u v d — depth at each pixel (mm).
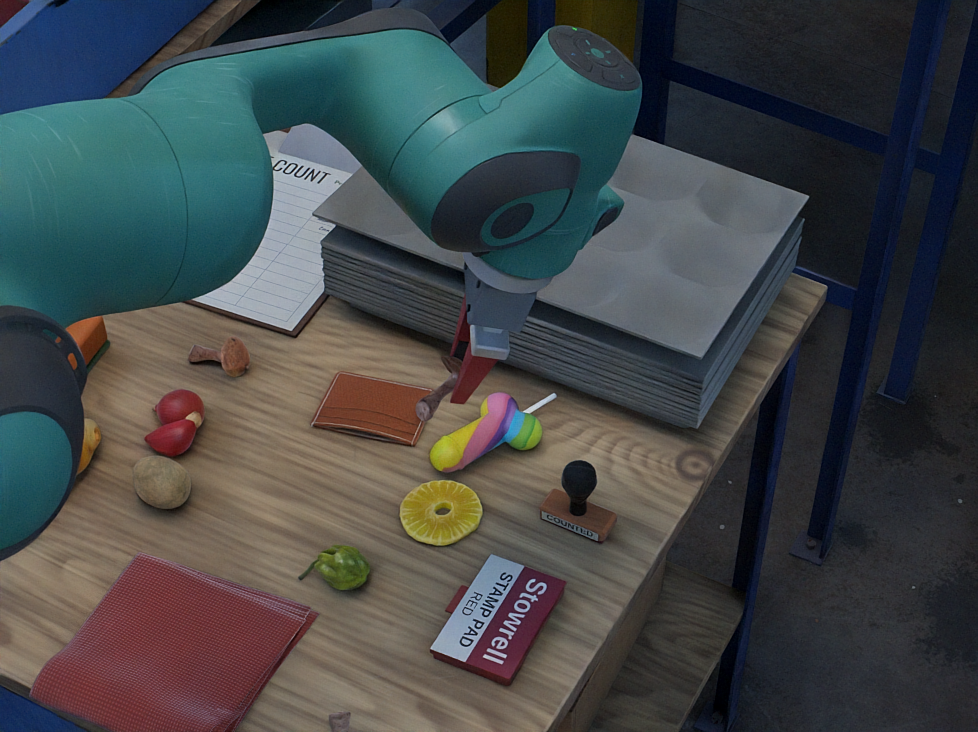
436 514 1331
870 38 3614
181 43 1636
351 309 1500
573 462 1323
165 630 1194
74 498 1272
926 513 2581
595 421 1459
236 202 762
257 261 1516
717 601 2001
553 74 977
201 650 1189
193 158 740
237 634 1205
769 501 1873
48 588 1204
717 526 2473
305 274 1517
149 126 729
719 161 3161
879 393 2758
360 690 1202
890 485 2611
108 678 1139
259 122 900
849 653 2345
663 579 1980
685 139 3193
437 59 970
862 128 2411
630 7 2515
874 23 3666
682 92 3312
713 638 1958
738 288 1447
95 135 701
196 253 748
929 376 2822
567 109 980
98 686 1131
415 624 1257
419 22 987
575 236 1082
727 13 3575
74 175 683
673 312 1440
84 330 1355
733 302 1431
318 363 1441
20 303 669
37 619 1181
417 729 1188
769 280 1533
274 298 1484
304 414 1393
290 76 898
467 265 1103
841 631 2372
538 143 971
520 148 959
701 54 3431
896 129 1938
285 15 2063
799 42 3543
